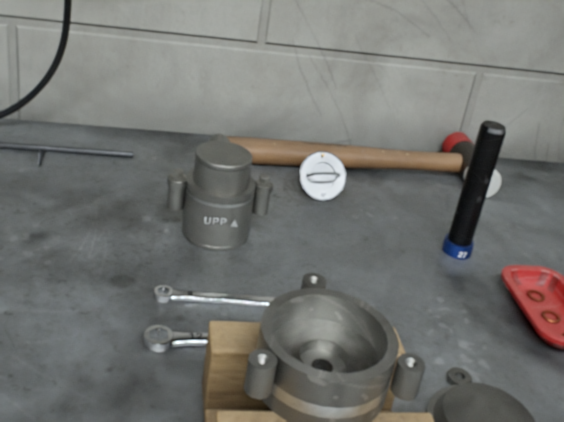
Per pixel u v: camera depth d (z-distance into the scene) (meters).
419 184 0.758
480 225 0.699
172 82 0.757
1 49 0.717
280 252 0.606
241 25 0.737
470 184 0.610
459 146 0.791
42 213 0.604
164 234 0.604
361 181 0.744
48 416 0.419
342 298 0.416
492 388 0.474
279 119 0.793
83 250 0.567
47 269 0.539
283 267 0.587
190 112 0.775
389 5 0.748
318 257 0.608
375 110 0.803
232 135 0.795
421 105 0.808
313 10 0.739
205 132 0.789
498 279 0.620
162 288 0.533
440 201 0.731
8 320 0.485
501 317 0.572
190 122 0.781
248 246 0.607
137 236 0.595
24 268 0.536
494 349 0.535
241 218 0.588
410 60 0.780
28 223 0.588
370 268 0.605
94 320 0.498
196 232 0.590
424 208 0.713
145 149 0.735
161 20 0.724
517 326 0.564
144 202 0.644
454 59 0.786
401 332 0.536
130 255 0.571
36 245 0.564
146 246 0.585
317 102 0.789
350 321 0.419
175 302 0.528
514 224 0.712
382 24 0.756
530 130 0.842
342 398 0.361
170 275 0.555
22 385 0.437
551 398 0.497
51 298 0.511
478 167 0.601
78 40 0.723
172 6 0.719
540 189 0.792
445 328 0.548
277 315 0.402
